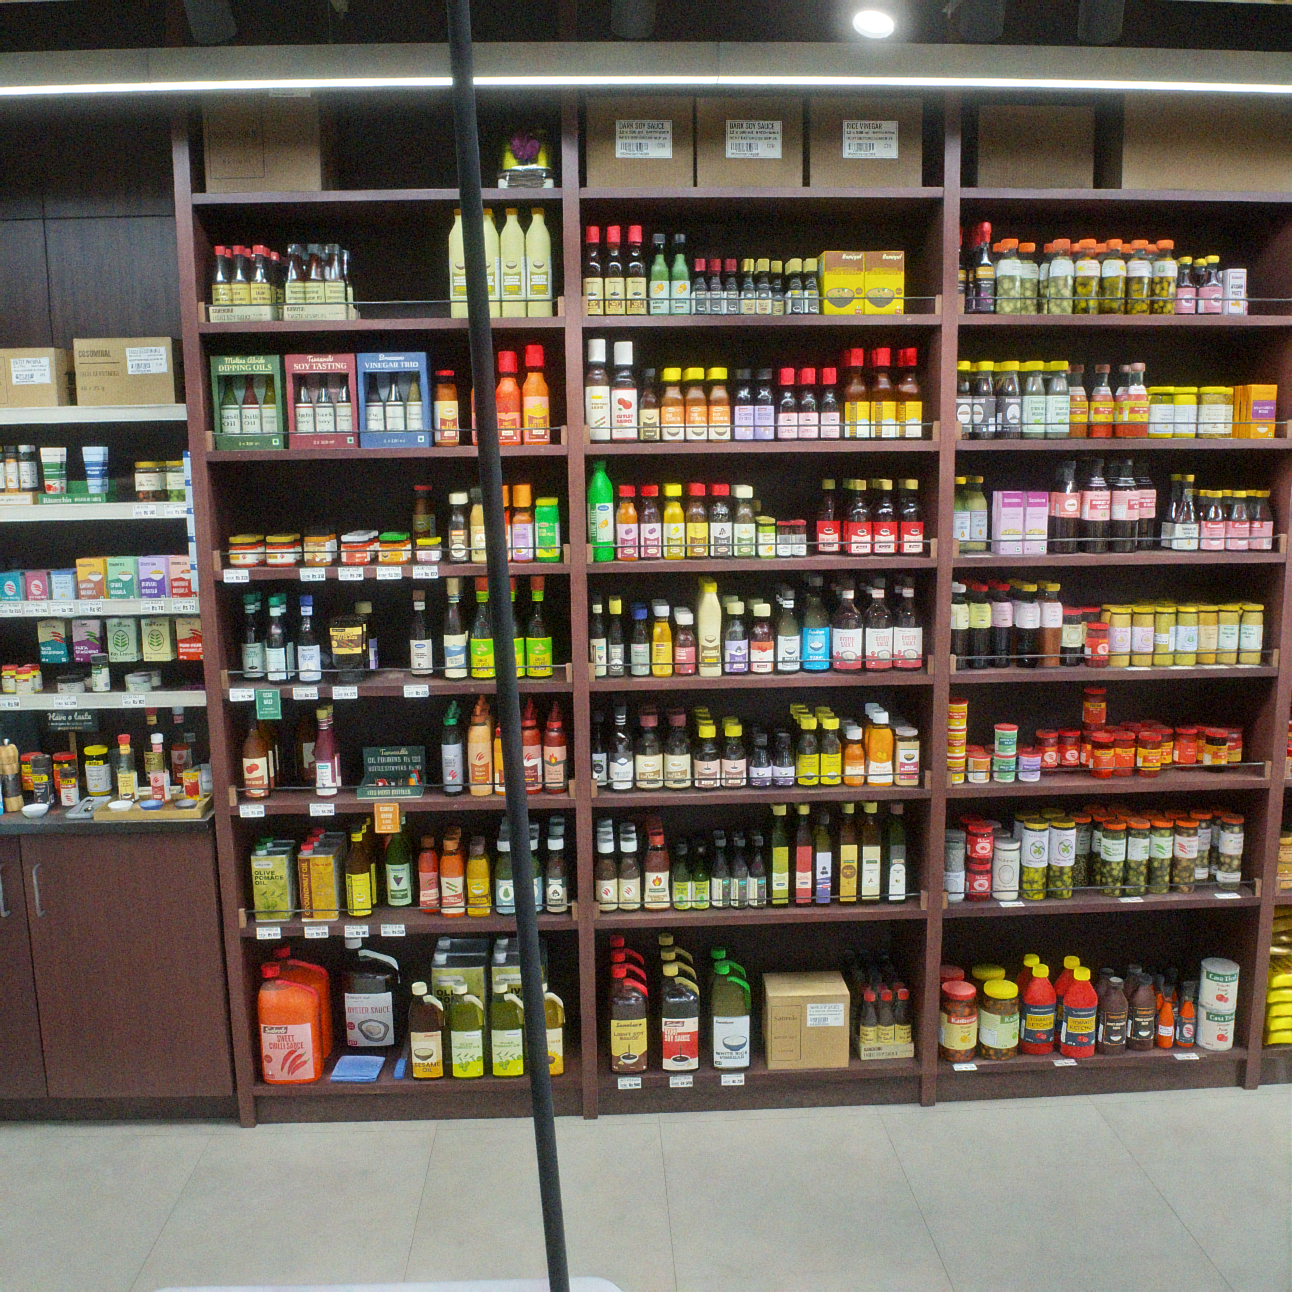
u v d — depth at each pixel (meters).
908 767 3.346
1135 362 3.558
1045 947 3.838
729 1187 3.107
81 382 3.230
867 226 3.466
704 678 3.257
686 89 3.387
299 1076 3.389
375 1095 3.416
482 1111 3.437
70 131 3.347
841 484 3.580
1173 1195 3.024
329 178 3.151
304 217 3.226
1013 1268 2.772
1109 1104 3.455
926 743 3.359
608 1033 3.432
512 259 3.094
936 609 3.239
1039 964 3.502
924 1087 3.458
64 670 3.572
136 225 3.395
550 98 3.376
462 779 3.366
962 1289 2.707
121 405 3.219
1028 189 3.078
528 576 3.585
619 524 3.217
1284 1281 2.691
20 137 3.343
